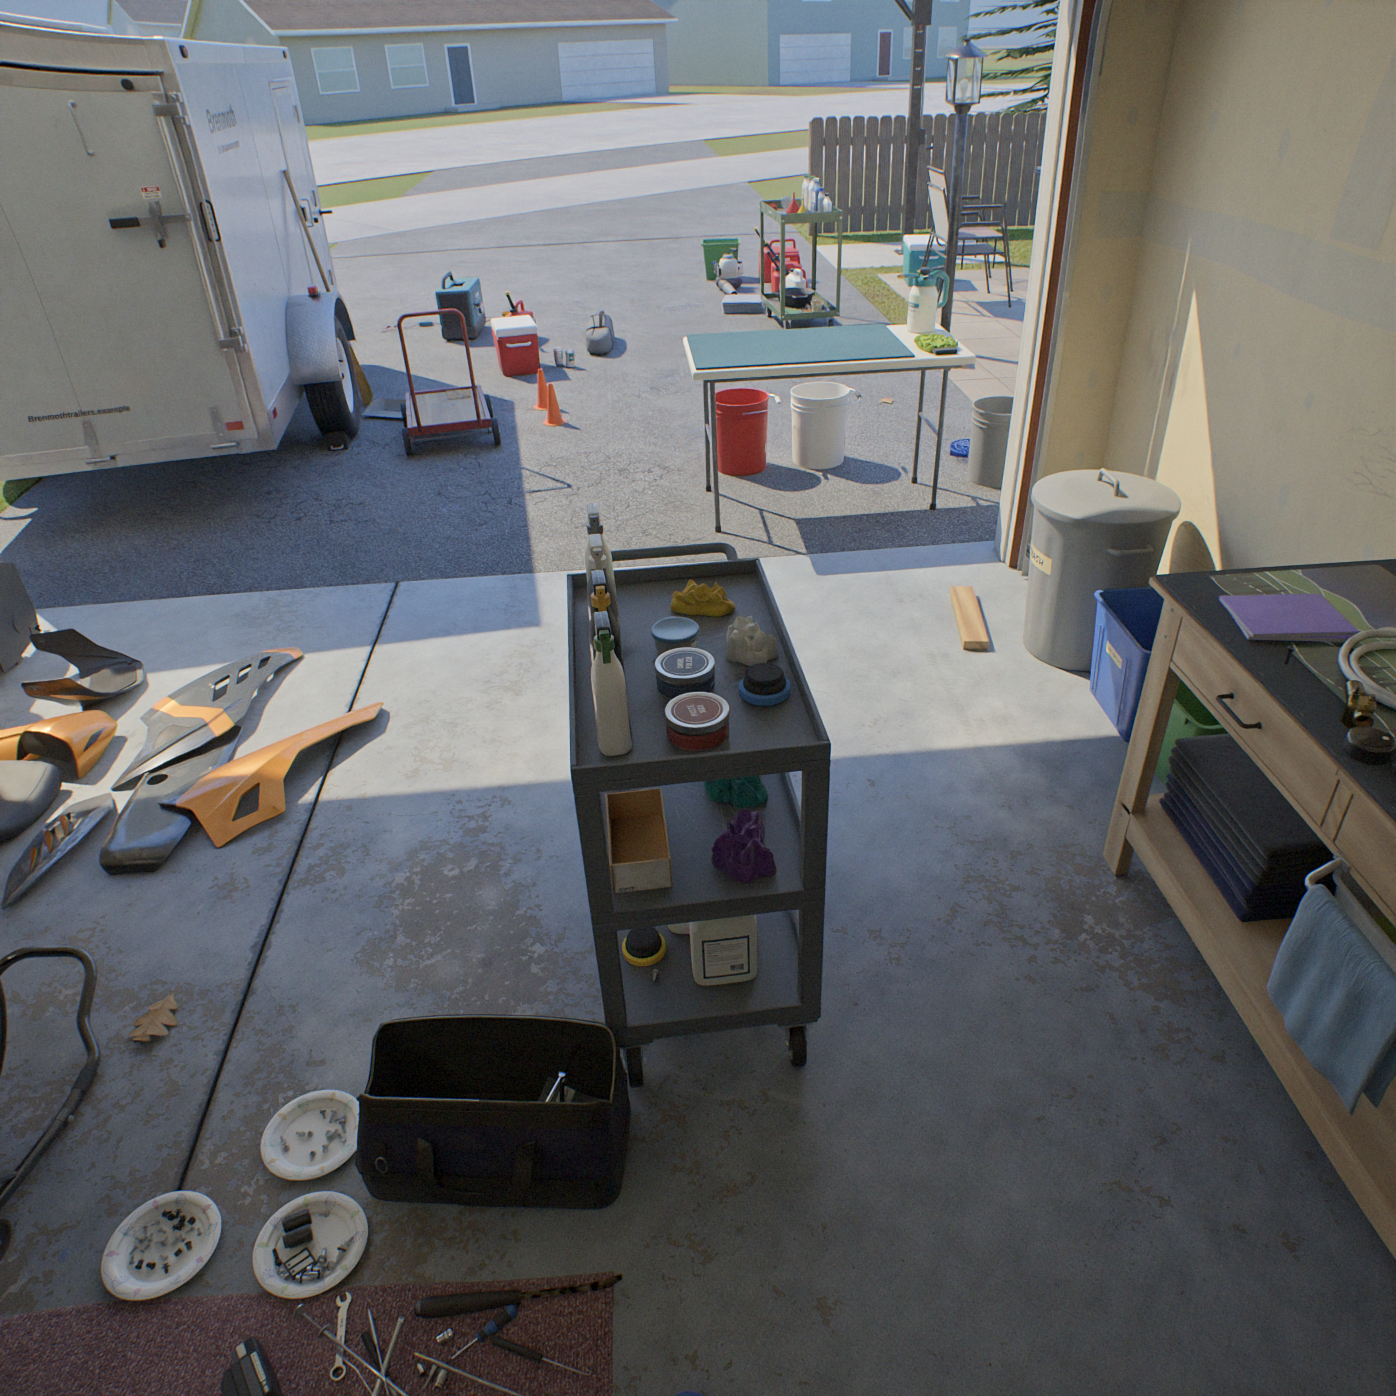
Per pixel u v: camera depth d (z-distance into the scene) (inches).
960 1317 70.60
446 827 117.45
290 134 240.57
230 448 188.39
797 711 75.52
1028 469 159.00
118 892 109.89
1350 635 80.78
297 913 106.54
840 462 210.88
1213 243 123.36
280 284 212.05
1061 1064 88.00
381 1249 76.09
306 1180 81.01
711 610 88.19
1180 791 98.50
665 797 89.19
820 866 76.04
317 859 113.56
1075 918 102.33
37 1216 78.73
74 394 176.07
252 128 202.27
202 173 163.47
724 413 200.86
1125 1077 86.61
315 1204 78.81
